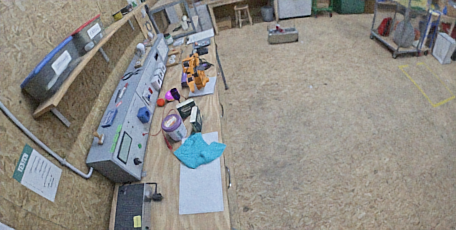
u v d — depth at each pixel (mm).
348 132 1688
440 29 2065
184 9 3478
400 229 918
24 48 376
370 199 1203
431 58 2070
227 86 2478
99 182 743
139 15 1465
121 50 1163
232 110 2236
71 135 634
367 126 1666
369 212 1135
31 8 369
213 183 764
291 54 2776
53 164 493
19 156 334
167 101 1205
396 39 2195
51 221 387
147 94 1072
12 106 329
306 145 1721
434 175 1043
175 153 896
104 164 689
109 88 988
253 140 1898
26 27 366
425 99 1618
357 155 1503
